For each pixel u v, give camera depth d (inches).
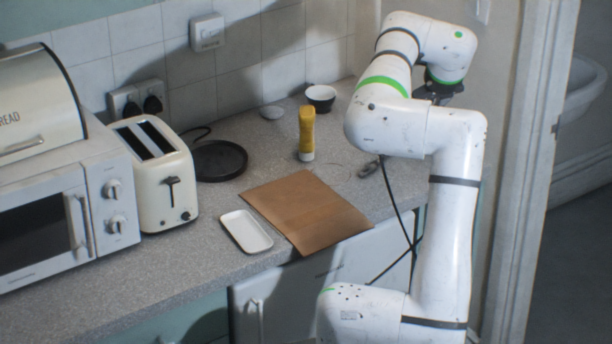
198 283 90.76
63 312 87.59
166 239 96.13
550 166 110.31
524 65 102.45
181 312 92.17
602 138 161.40
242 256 93.95
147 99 105.58
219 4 107.21
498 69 106.88
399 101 83.23
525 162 107.73
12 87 87.34
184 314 92.51
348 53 121.06
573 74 133.97
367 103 83.36
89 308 88.02
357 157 107.90
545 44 99.91
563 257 151.13
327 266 99.95
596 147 161.66
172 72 107.95
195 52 108.40
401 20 95.97
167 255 94.11
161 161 93.61
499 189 113.12
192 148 108.20
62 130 89.07
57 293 89.68
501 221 113.62
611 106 158.53
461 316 81.65
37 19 83.47
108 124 106.49
